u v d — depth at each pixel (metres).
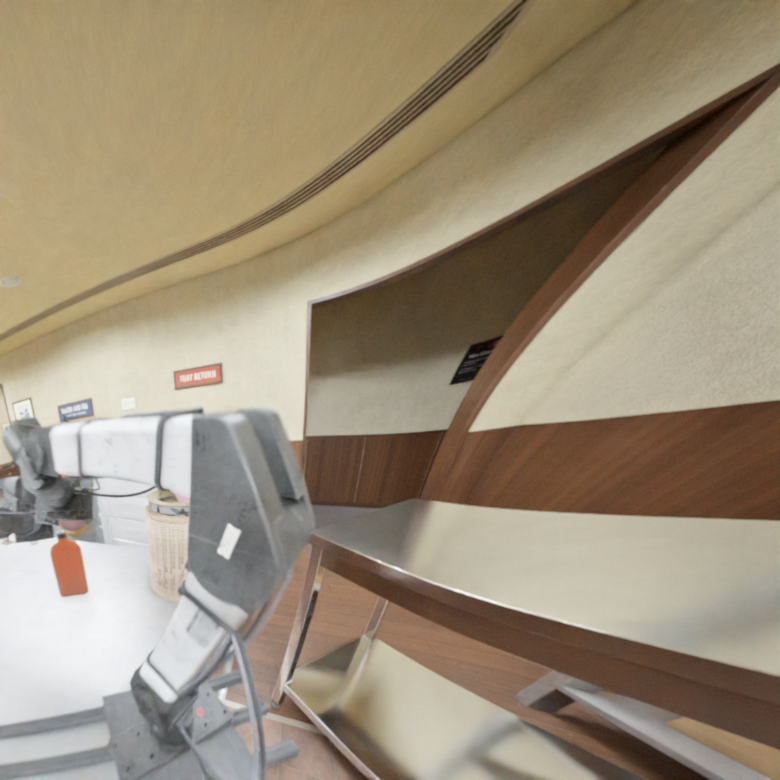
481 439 1.430
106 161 0.893
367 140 1.063
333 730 0.804
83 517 0.491
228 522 0.155
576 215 1.705
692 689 0.343
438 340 2.007
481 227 1.226
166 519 0.638
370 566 0.604
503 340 1.338
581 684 0.843
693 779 0.802
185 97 0.786
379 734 0.757
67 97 0.731
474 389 1.413
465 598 0.439
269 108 0.866
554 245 1.743
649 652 0.345
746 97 1.067
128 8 0.652
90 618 0.721
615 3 1.053
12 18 0.630
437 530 0.644
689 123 1.090
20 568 1.063
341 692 0.915
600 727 0.880
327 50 0.812
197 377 2.237
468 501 1.541
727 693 0.335
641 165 1.637
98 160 0.885
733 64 1.060
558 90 1.128
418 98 1.007
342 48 0.822
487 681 1.000
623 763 0.815
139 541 1.743
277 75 0.811
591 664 0.374
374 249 1.359
